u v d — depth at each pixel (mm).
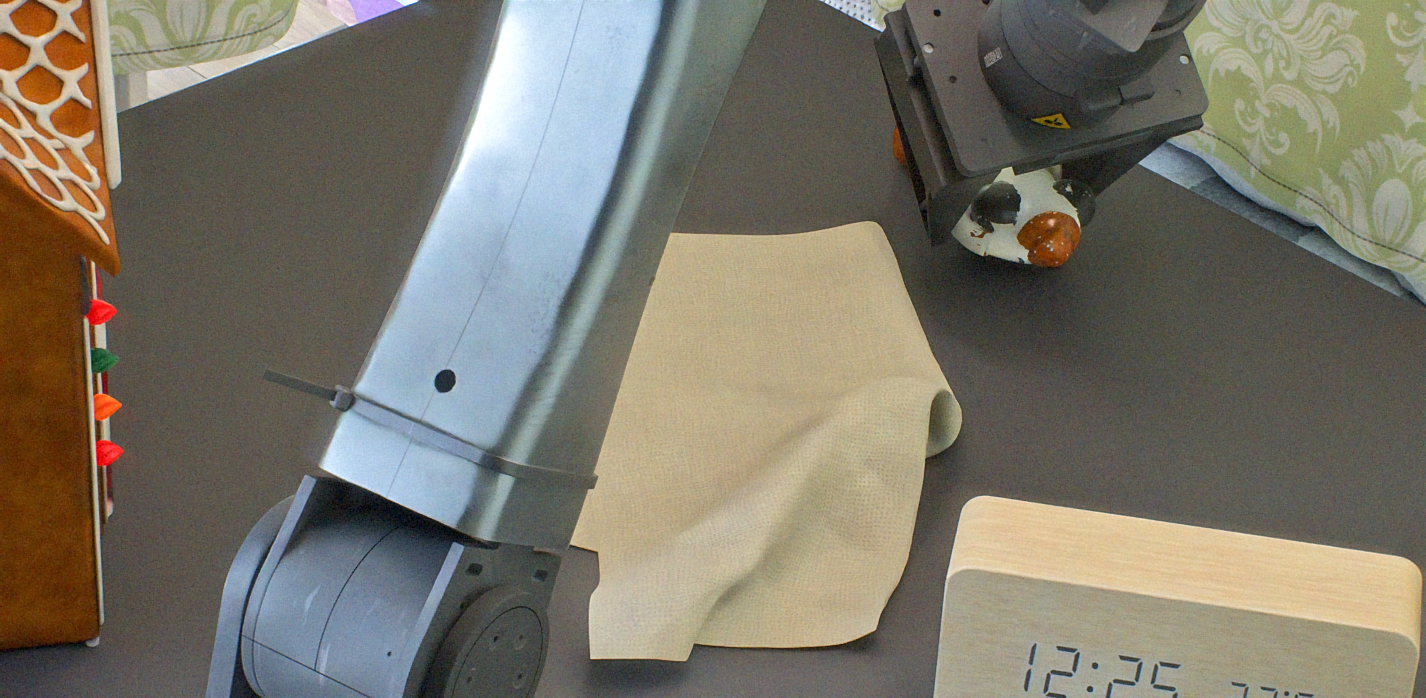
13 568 1181
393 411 986
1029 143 1341
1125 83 1306
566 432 987
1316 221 1480
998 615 1157
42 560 1181
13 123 1133
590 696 1197
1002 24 1316
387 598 973
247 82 1533
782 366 1366
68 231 1114
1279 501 1313
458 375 982
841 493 1266
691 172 998
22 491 1165
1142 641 1152
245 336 1368
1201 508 1306
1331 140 1459
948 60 1344
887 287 1396
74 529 1178
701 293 1407
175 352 1357
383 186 1467
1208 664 1152
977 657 1167
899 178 1494
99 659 1200
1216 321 1414
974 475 1316
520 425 973
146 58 1533
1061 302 1419
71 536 1179
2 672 1192
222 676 1009
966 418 1347
